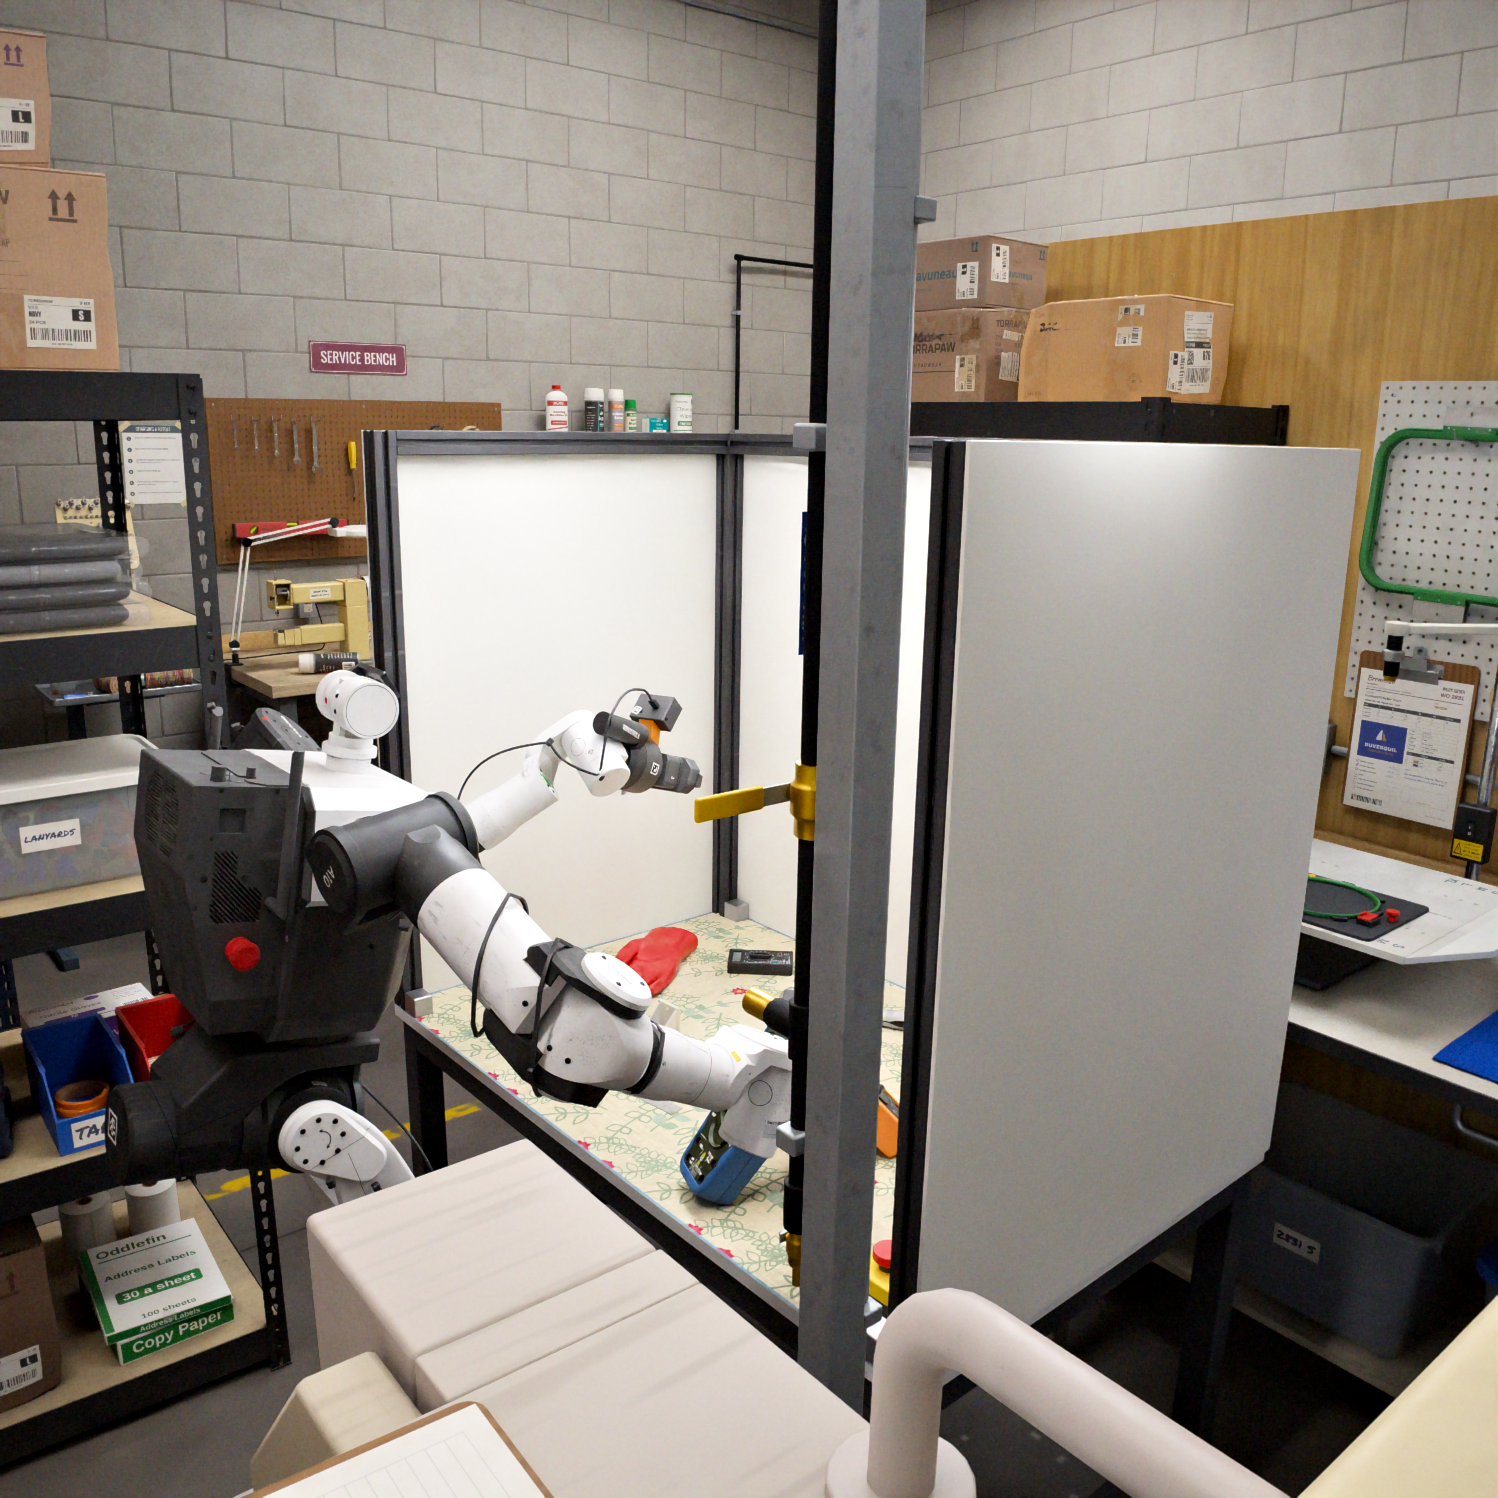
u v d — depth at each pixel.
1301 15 4.441
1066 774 1.319
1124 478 1.284
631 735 1.855
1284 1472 2.179
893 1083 2.049
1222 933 1.620
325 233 4.770
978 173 5.671
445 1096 3.427
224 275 4.576
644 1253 0.753
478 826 1.820
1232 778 1.556
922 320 2.799
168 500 4.615
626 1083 1.203
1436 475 2.310
